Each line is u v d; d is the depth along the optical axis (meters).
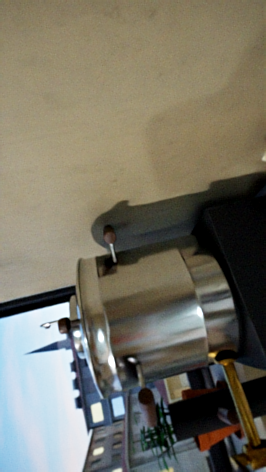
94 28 0.159
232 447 0.680
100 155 0.271
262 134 0.307
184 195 0.410
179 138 0.276
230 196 0.460
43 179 0.285
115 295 0.322
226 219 0.355
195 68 0.202
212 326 0.316
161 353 0.314
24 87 0.183
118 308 0.314
